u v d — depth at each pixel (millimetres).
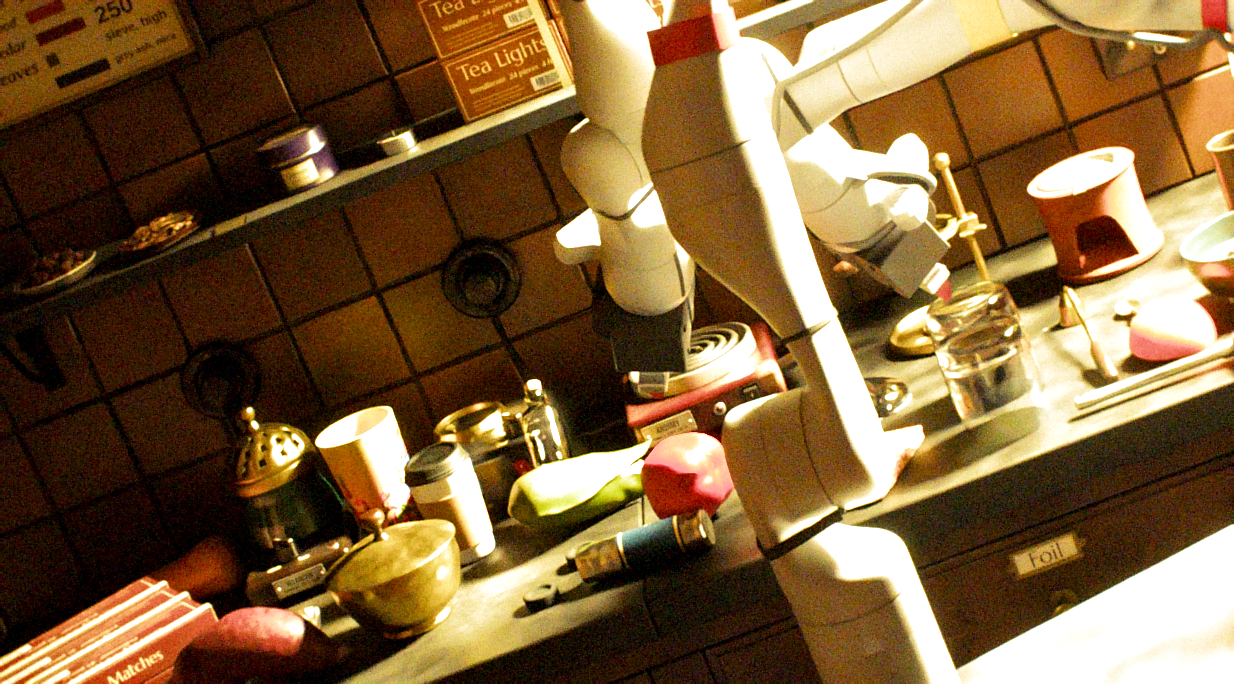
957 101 3260
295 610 3153
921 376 3073
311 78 3251
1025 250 3290
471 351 3338
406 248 3305
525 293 3319
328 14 3232
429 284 3316
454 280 3301
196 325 3329
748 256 2255
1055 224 3123
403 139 3160
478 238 3302
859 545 2332
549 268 3311
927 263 2800
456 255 3293
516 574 3009
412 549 2933
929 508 2803
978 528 2841
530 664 2847
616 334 2662
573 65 2425
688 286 2661
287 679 2990
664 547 2872
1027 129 3267
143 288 3318
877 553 2320
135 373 3345
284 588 3160
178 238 3169
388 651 2956
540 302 3322
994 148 3274
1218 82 3252
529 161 3276
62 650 3119
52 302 3170
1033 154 3276
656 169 2270
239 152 3273
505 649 2850
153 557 3407
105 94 3238
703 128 2245
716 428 3119
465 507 3059
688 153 2249
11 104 3248
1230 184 3046
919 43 2610
